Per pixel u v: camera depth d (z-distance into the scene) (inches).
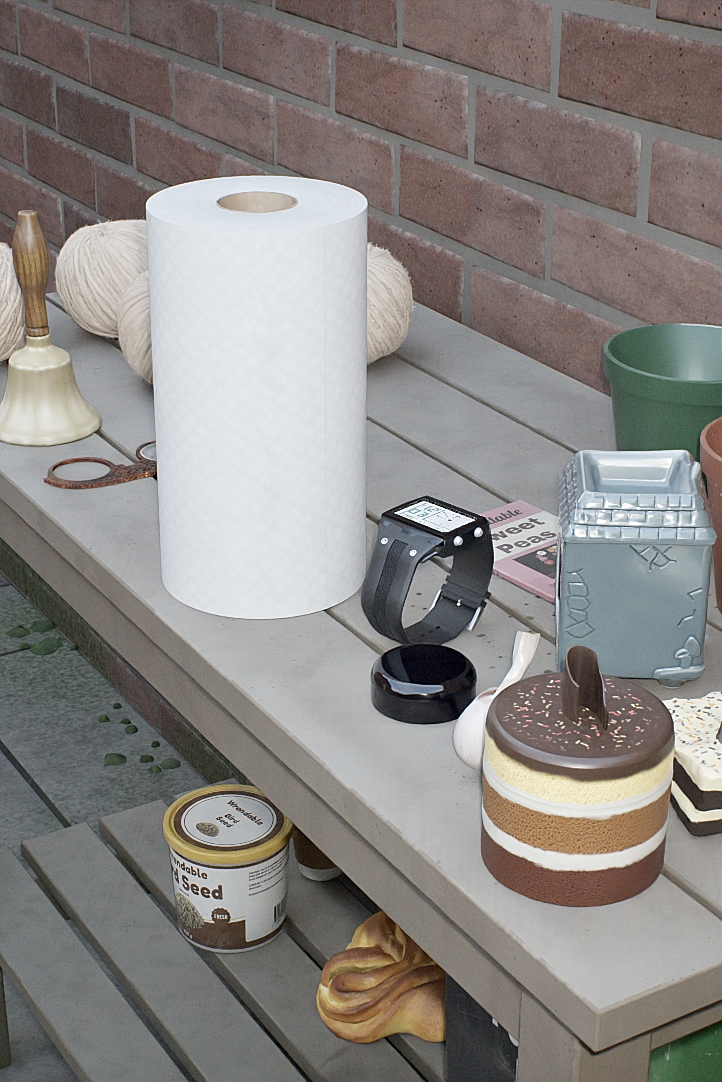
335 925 68.08
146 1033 62.63
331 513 43.35
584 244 57.81
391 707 39.52
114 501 49.87
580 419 55.37
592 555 39.23
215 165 78.22
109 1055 61.62
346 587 44.55
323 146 70.12
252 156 75.37
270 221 40.76
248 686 40.91
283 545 43.05
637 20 53.51
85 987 64.81
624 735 33.23
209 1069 61.03
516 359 60.12
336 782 37.63
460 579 43.63
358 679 41.18
